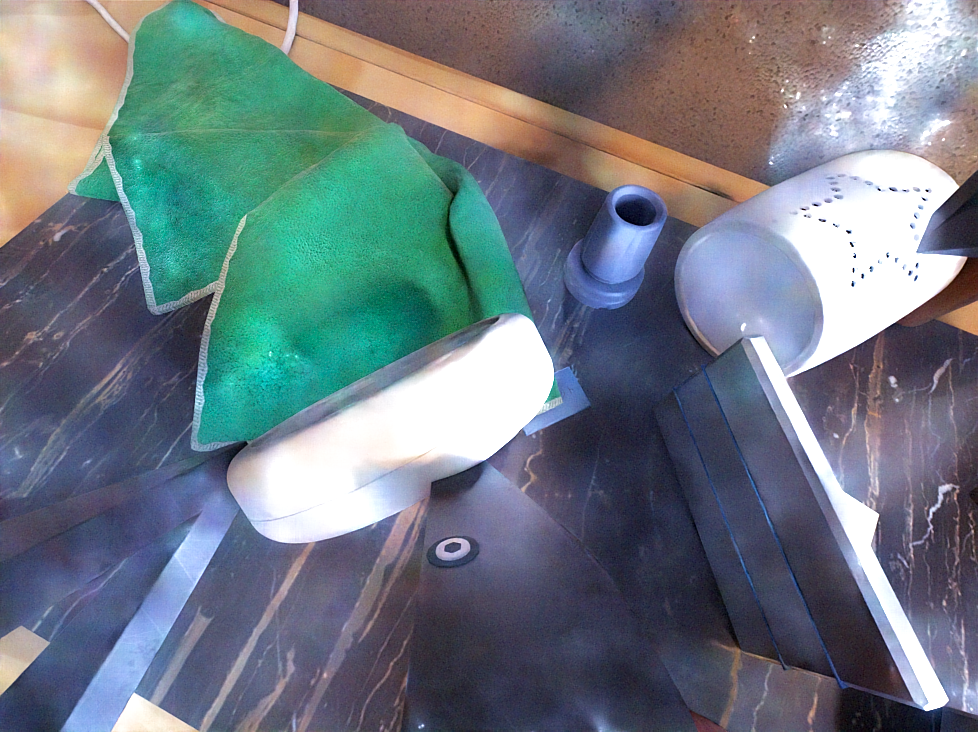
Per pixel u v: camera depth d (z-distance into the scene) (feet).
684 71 0.877
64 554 0.205
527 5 0.897
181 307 0.690
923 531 0.634
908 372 0.745
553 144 0.923
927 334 0.782
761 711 0.528
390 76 0.973
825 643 0.418
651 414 0.677
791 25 0.753
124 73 0.911
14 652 0.503
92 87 0.887
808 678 0.546
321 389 0.628
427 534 0.175
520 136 0.925
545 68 0.986
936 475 0.671
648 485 0.630
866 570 0.375
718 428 0.526
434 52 1.065
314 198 0.697
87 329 0.662
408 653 0.524
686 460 0.603
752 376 0.459
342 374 0.644
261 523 0.249
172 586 0.264
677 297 0.727
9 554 0.186
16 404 0.609
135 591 0.250
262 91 0.870
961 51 0.694
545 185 0.860
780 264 0.537
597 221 0.650
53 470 0.577
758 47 0.796
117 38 0.954
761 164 0.961
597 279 0.716
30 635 0.510
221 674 0.502
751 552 0.502
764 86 0.841
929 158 0.826
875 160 0.577
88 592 0.525
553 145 0.922
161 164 0.745
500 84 1.062
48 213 0.743
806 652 0.443
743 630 0.537
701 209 0.878
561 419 0.655
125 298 0.689
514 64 1.007
